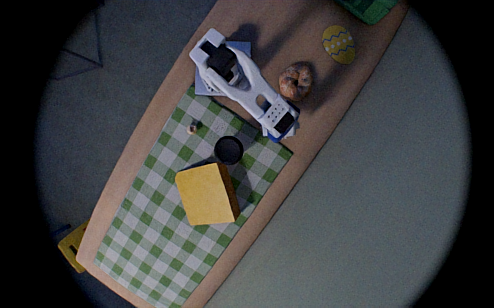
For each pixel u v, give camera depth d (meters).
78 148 1.407
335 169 0.385
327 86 0.508
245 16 0.492
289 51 0.500
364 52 0.496
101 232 0.560
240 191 0.537
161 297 0.577
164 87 0.514
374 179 0.260
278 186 0.537
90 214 1.462
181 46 1.322
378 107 0.368
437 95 0.225
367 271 0.182
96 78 1.350
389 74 0.401
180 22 1.304
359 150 0.344
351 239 0.232
